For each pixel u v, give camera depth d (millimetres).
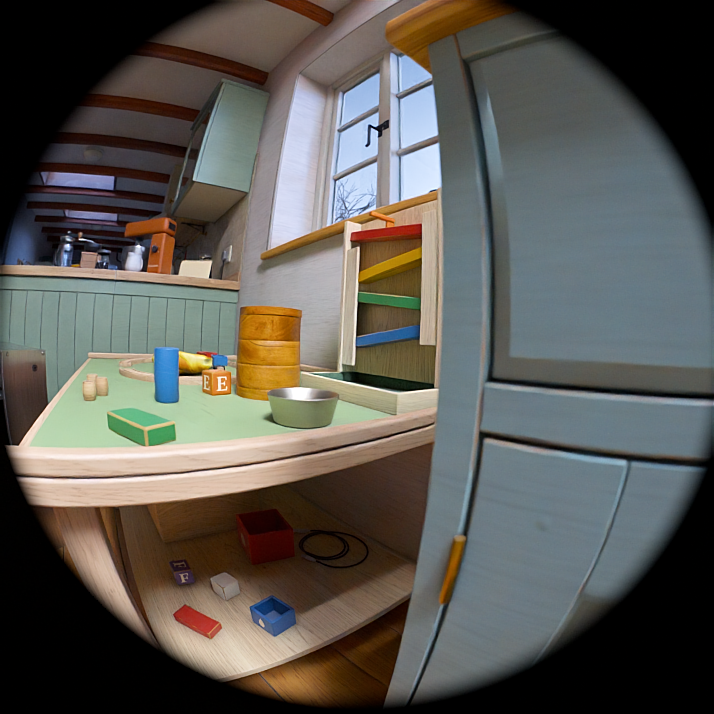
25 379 502
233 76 1594
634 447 76
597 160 84
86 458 154
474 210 127
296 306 1103
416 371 602
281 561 596
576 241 95
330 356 956
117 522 762
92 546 164
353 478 870
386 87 1086
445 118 135
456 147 132
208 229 2006
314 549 661
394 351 649
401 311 637
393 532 751
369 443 334
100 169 2349
